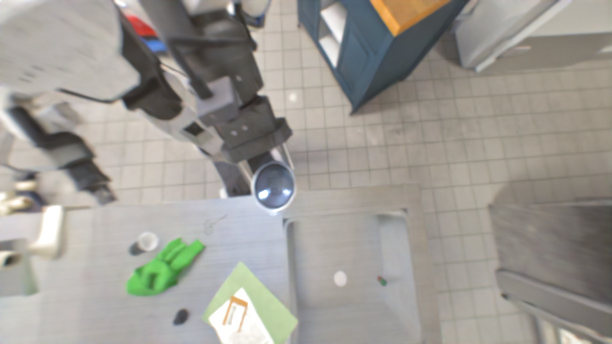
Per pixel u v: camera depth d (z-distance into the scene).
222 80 0.164
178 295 0.633
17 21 0.283
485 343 1.432
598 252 1.006
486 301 1.479
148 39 1.607
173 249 0.626
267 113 0.252
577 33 1.394
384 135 1.684
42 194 1.550
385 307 0.824
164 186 1.578
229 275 0.646
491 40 1.520
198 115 0.149
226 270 0.648
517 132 1.711
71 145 0.514
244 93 0.218
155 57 0.656
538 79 1.802
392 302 0.826
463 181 1.630
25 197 1.430
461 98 1.756
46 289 0.629
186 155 1.624
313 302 0.868
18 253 0.446
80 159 0.529
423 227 0.683
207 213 0.677
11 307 0.619
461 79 1.787
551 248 1.200
